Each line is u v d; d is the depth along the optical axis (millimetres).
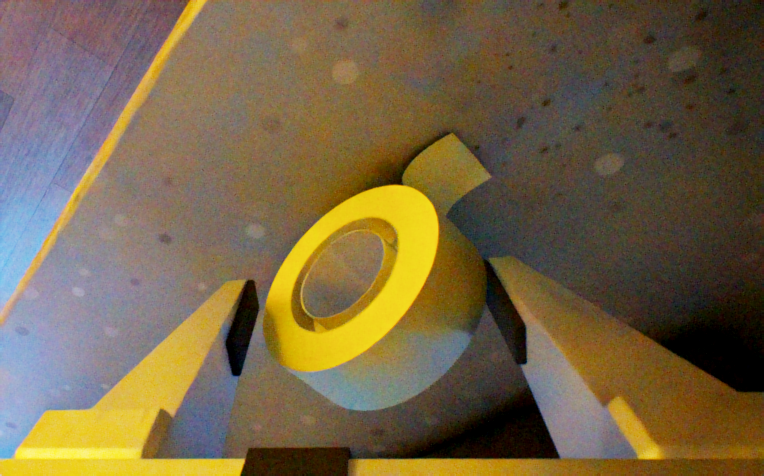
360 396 130
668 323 173
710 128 133
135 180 169
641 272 162
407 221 134
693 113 131
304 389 222
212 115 151
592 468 55
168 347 119
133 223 180
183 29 138
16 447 291
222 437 116
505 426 205
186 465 66
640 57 125
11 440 287
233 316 136
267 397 229
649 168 142
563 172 146
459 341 123
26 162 1330
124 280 198
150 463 68
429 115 142
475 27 127
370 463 61
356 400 132
